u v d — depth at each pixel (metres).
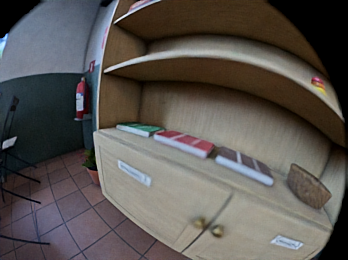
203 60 0.196
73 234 0.446
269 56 0.165
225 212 0.221
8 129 0.488
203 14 0.155
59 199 0.634
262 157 0.346
